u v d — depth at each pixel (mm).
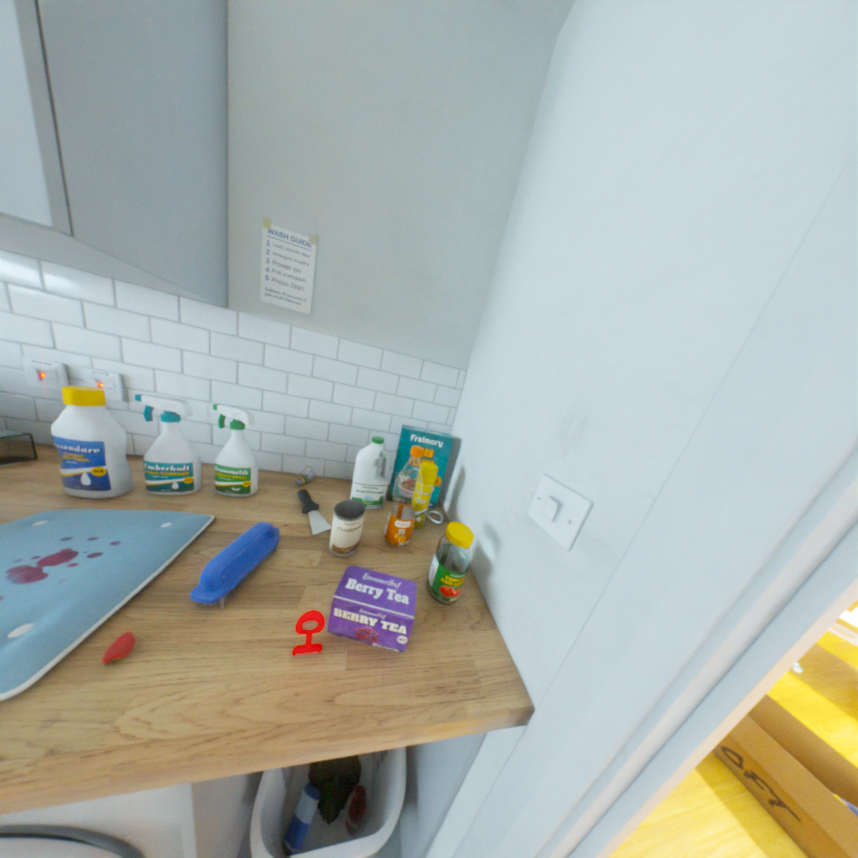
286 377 667
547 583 312
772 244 170
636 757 201
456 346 736
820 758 827
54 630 248
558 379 357
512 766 297
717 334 191
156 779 202
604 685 213
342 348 671
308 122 522
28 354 549
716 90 221
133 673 248
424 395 759
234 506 541
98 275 530
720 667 173
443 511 736
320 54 494
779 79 182
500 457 479
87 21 279
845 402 127
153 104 359
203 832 331
